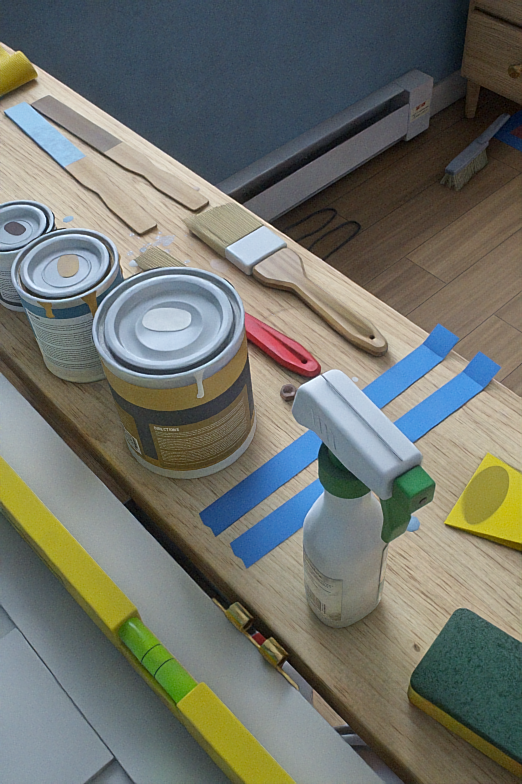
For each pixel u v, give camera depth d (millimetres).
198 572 1077
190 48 1602
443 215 2029
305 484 641
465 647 522
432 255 1943
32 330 760
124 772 525
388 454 392
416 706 529
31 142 946
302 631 568
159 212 854
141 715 542
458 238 1975
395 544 605
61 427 1268
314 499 631
